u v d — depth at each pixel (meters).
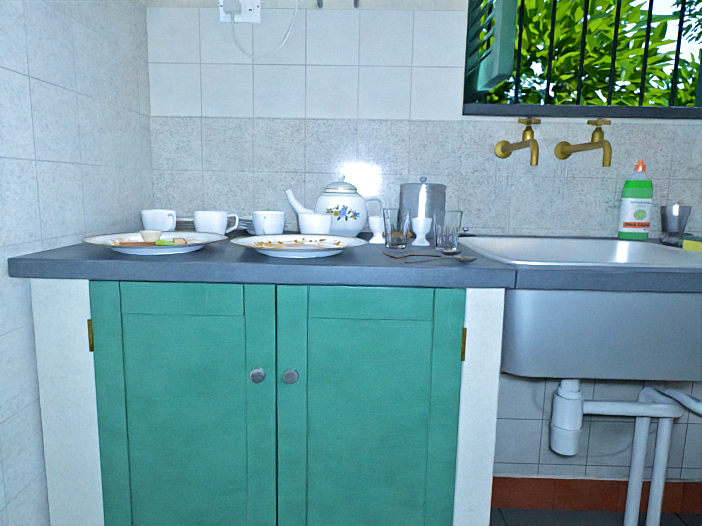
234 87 1.369
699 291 0.807
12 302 0.842
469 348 0.866
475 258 0.858
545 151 1.371
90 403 0.896
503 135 1.367
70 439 0.908
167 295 0.850
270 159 1.389
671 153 1.365
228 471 0.906
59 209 0.970
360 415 0.884
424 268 0.810
